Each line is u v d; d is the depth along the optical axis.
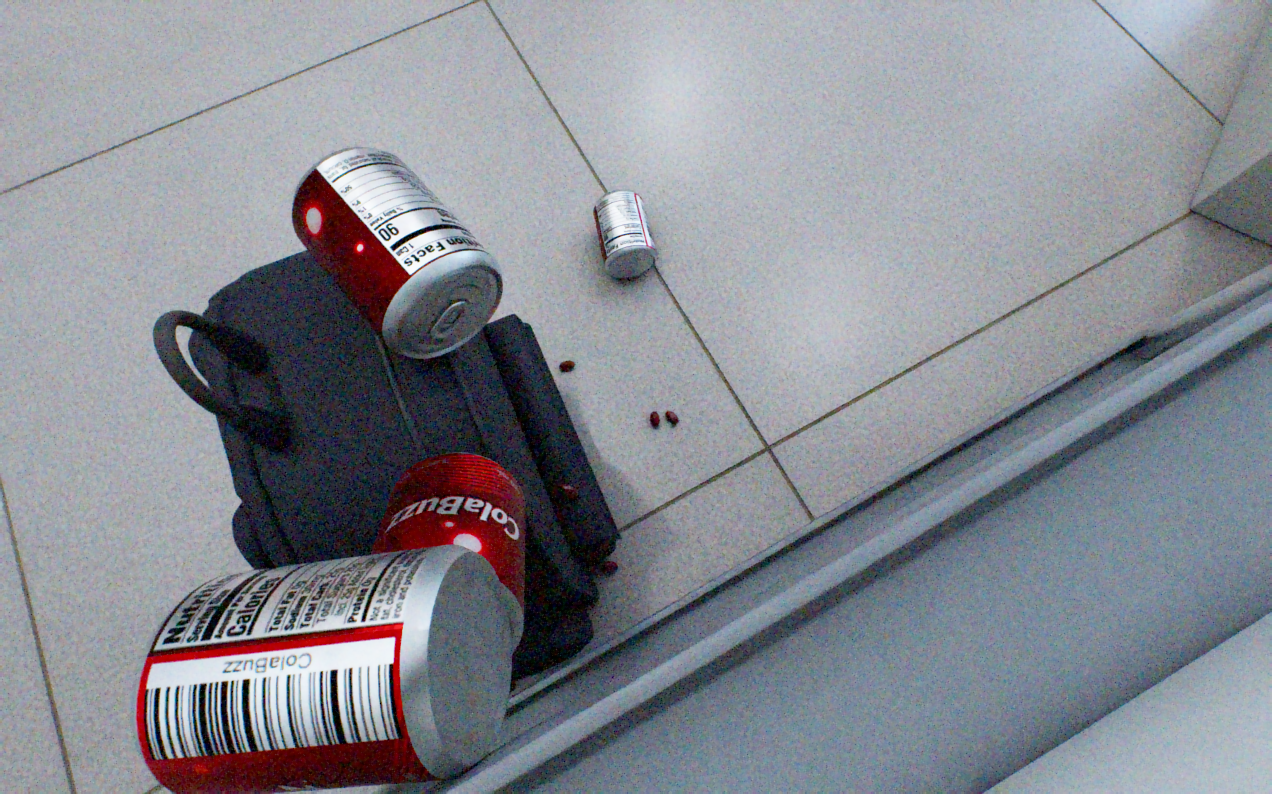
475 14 0.920
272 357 0.325
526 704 0.500
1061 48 0.894
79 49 0.904
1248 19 0.909
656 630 0.517
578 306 0.774
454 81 0.882
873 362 0.750
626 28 0.910
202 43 0.906
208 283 0.787
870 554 0.173
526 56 0.896
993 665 0.185
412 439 0.315
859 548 0.174
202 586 0.190
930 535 0.196
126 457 0.719
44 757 0.626
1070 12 0.915
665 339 0.760
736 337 0.760
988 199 0.818
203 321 0.282
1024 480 0.201
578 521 0.528
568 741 0.160
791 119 0.859
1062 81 0.876
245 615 0.173
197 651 0.169
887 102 0.867
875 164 0.836
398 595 0.167
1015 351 0.753
